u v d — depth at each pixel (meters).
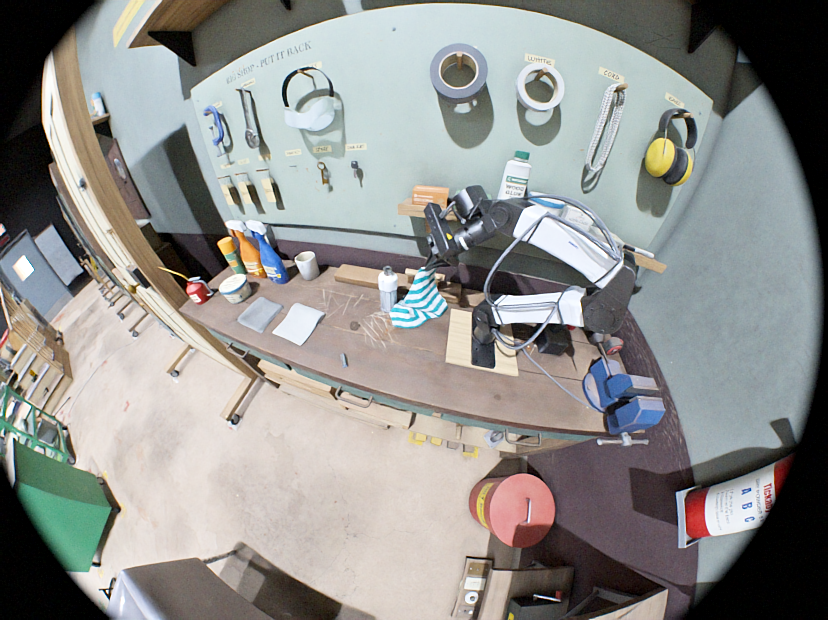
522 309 0.395
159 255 1.066
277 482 0.876
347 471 0.958
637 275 0.490
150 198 0.914
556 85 0.251
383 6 0.237
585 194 0.406
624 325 0.536
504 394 0.459
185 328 0.898
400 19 0.251
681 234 0.313
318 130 0.488
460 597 0.455
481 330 0.518
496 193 0.493
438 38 0.271
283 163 0.585
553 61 0.233
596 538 0.293
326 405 1.169
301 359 0.535
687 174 0.191
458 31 0.250
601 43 0.154
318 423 1.148
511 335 0.577
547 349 0.516
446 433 0.935
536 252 0.569
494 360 0.507
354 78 0.372
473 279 0.729
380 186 0.573
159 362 1.340
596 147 0.321
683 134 0.175
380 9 0.236
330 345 0.570
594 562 0.236
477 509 0.693
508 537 0.485
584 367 0.492
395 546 0.684
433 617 0.394
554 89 0.264
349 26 0.274
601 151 0.321
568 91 0.266
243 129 0.511
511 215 0.319
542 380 0.478
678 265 0.330
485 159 0.443
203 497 0.716
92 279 2.581
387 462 1.000
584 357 0.517
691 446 0.179
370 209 0.636
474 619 0.359
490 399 0.452
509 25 0.209
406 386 0.483
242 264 0.800
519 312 0.404
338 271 0.782
